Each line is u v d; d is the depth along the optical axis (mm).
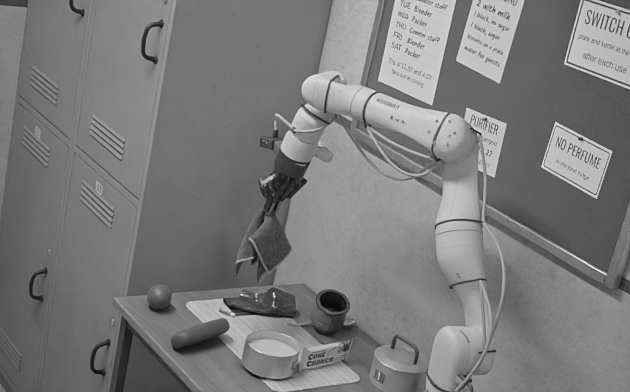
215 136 2940
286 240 2651
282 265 3199
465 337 2163
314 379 2599
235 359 2616
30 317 3505
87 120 3146
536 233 2392
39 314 3447
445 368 2166
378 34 2808
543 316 2410
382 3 2783
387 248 2824
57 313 3338
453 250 2212
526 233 2412
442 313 2666
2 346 3697
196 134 2906
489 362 2178
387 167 2818
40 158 3414
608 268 2248
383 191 2833
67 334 3283
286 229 3180
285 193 2594
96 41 3090
